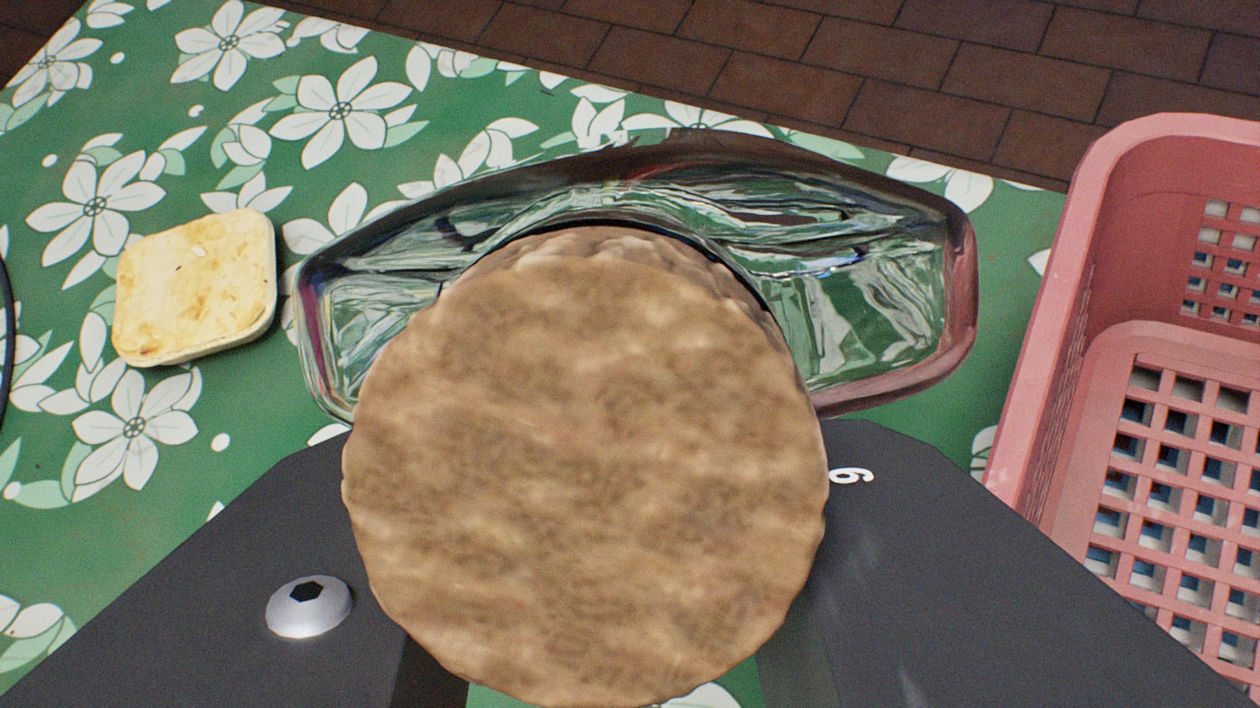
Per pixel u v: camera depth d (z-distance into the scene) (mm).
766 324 72
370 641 71
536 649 70
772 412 66
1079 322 399
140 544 619
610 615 69
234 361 677
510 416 66
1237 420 438
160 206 764
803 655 78
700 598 69
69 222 774
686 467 67
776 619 69
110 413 675
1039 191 627
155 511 629
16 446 676
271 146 775
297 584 74
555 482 67
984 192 634
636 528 68
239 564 79
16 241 775
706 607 69
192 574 78
